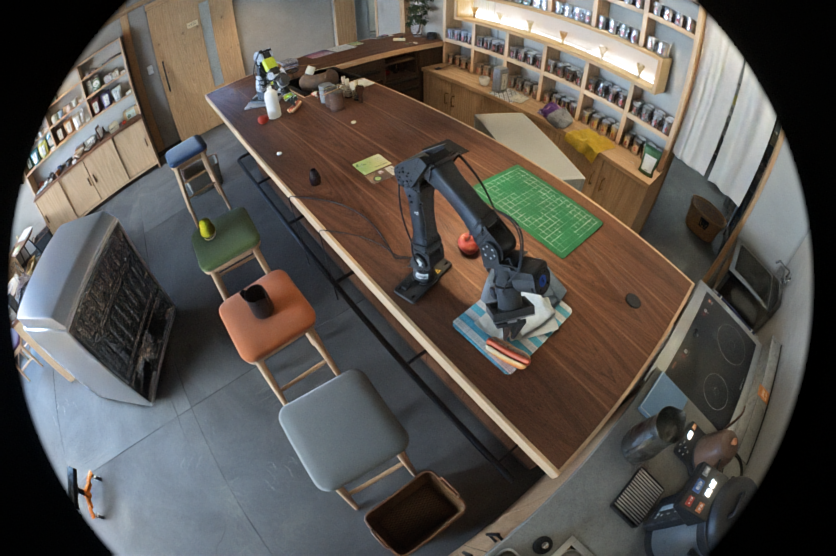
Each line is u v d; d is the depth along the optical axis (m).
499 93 2.510
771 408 0.761
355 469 1.021
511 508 1.327
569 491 0.787
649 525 0.638
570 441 0.794
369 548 1.367
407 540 1.391
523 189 1.375
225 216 1.744
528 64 2.306
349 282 2.328
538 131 2.051
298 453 1.054
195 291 2.306
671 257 2.431
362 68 2.584
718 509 0.421
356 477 1.015
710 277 1.988
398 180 0.834
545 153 1.889
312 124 1.759
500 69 2.352
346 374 1.224
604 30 1.642
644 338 0.959
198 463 1.577
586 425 0.816
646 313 1.014
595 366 0.917
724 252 1.793
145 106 3.049
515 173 1.441
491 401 0.876
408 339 1.942
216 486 1.509
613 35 1.566
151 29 2.389
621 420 0.896
